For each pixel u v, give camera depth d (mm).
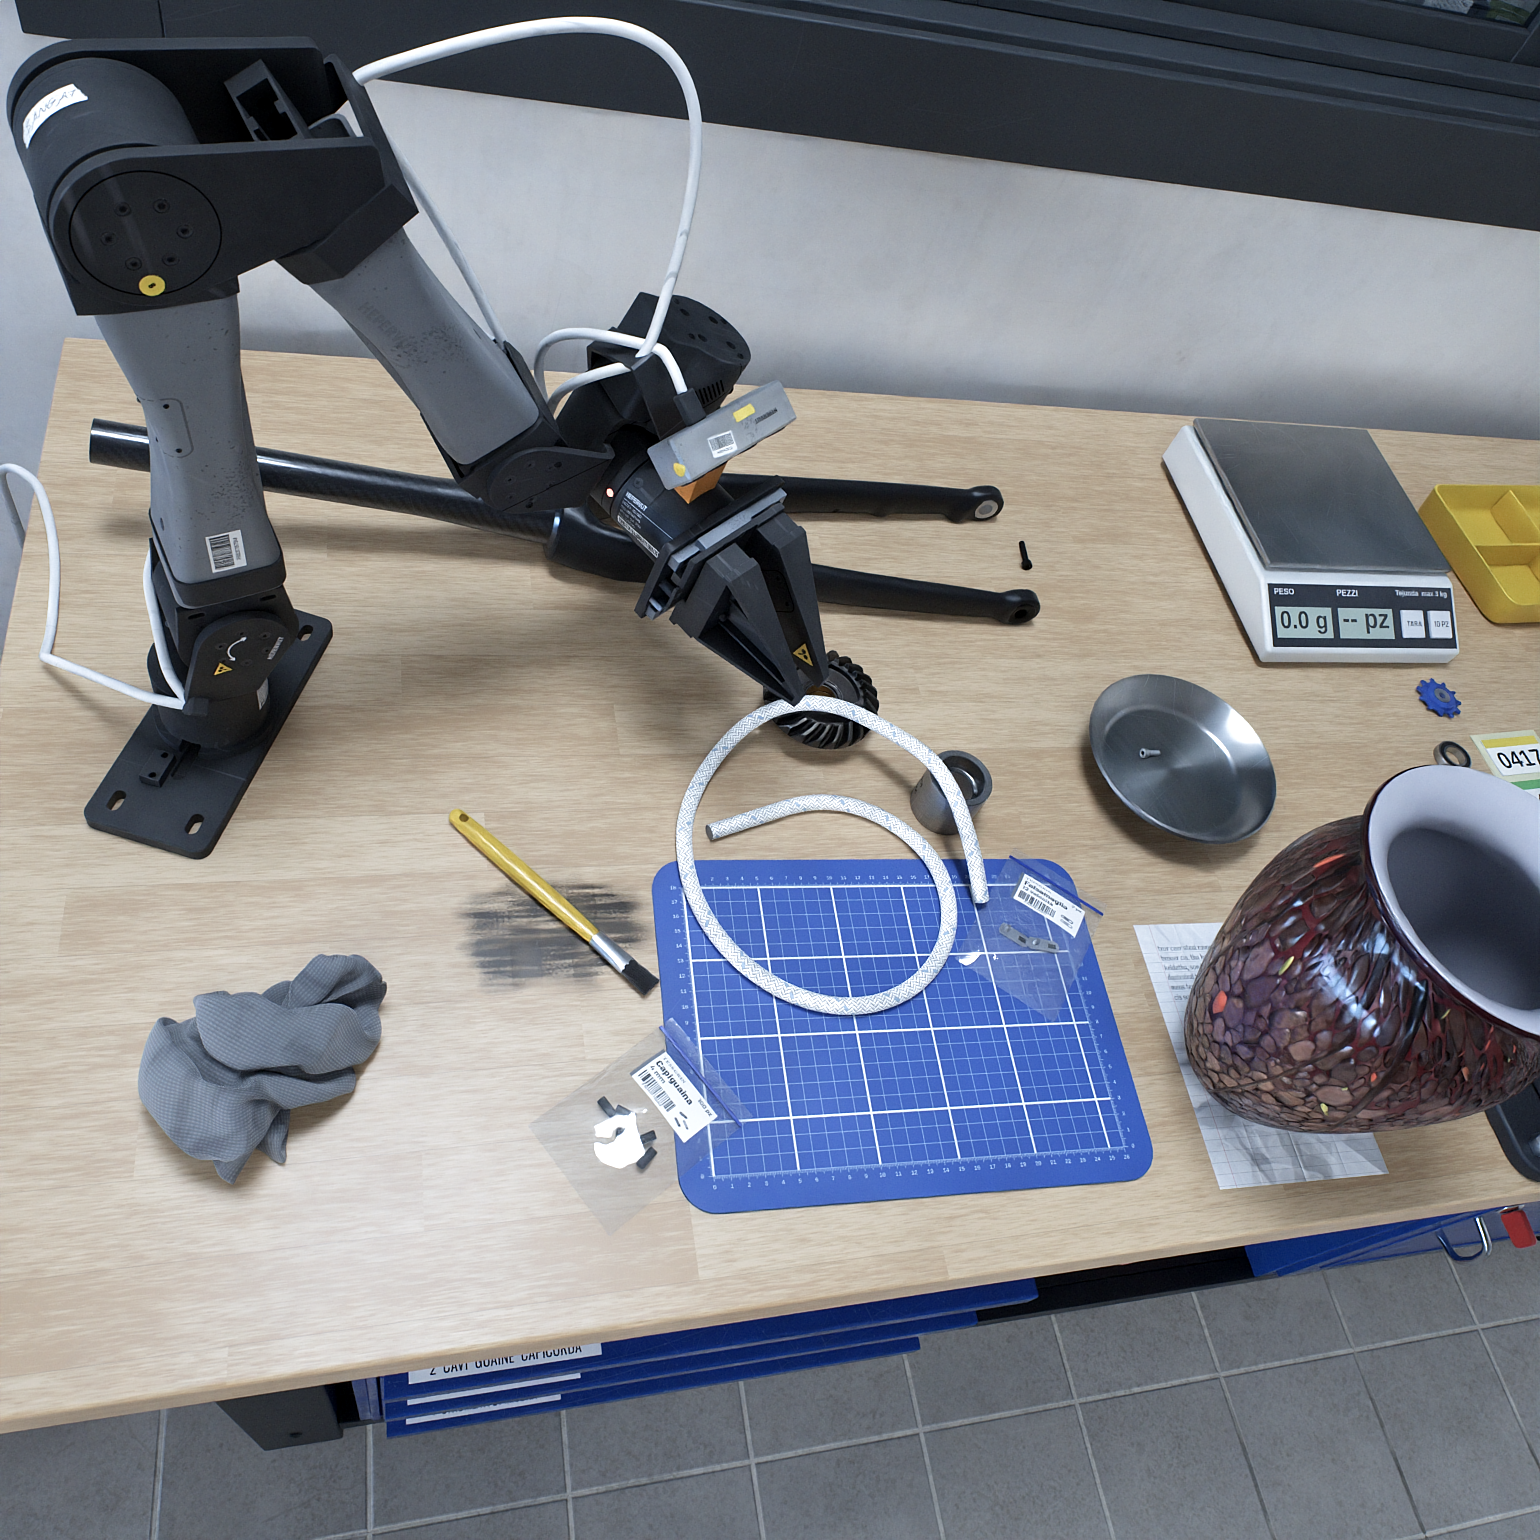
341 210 498
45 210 451
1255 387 1255
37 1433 1266
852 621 957
